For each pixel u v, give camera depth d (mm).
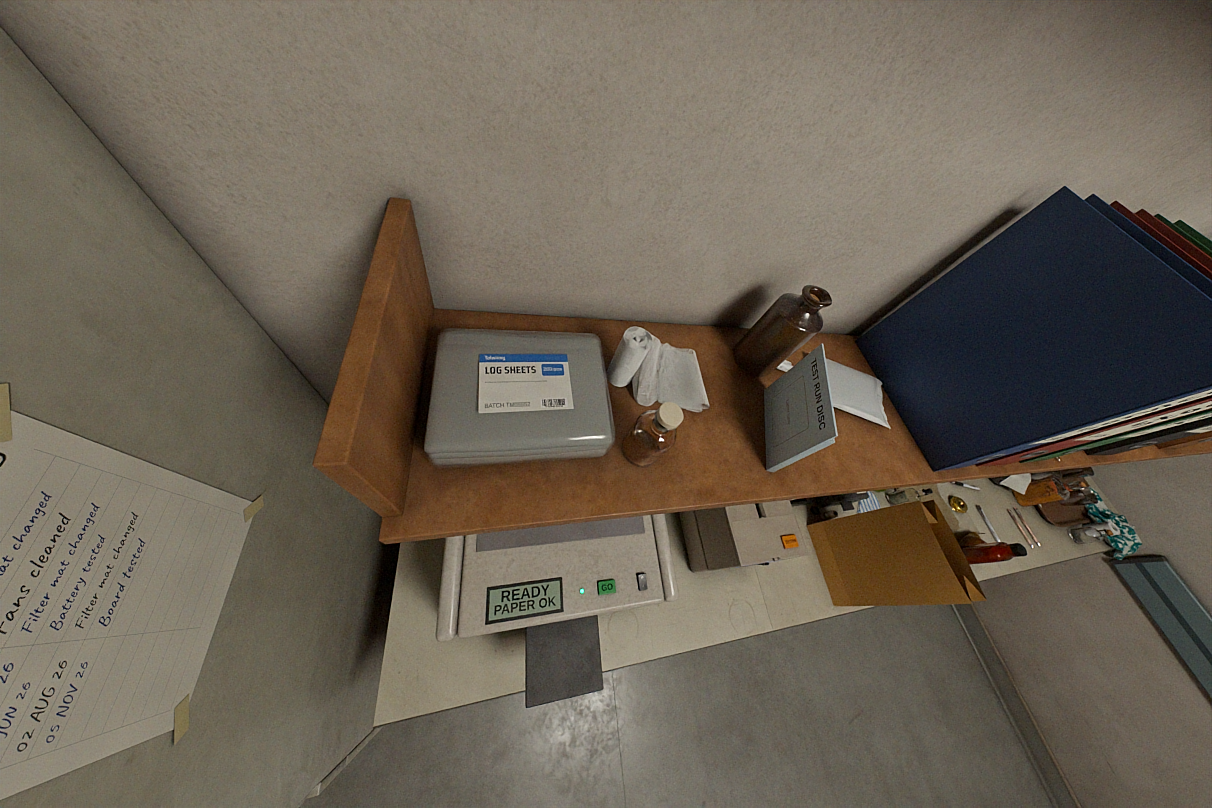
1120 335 395
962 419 530
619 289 508
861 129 361
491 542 615
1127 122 397
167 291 335
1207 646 1304
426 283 426
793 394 482
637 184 377
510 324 498
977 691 1841
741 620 888
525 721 1340
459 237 401
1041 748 1710
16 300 232
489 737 1294
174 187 318
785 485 481
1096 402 411
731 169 378
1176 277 362
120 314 295
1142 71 352
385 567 986
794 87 320
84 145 267
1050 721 1686
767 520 784
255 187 327
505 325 495
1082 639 1598
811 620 932
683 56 289
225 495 409
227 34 243
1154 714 1419
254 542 461
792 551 762
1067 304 431
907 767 1587
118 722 299
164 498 335
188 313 358
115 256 290
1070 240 429
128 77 254
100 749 286
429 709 667
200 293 371
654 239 442
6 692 231
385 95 283
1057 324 439
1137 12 308
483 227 394
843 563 959
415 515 351
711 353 572
